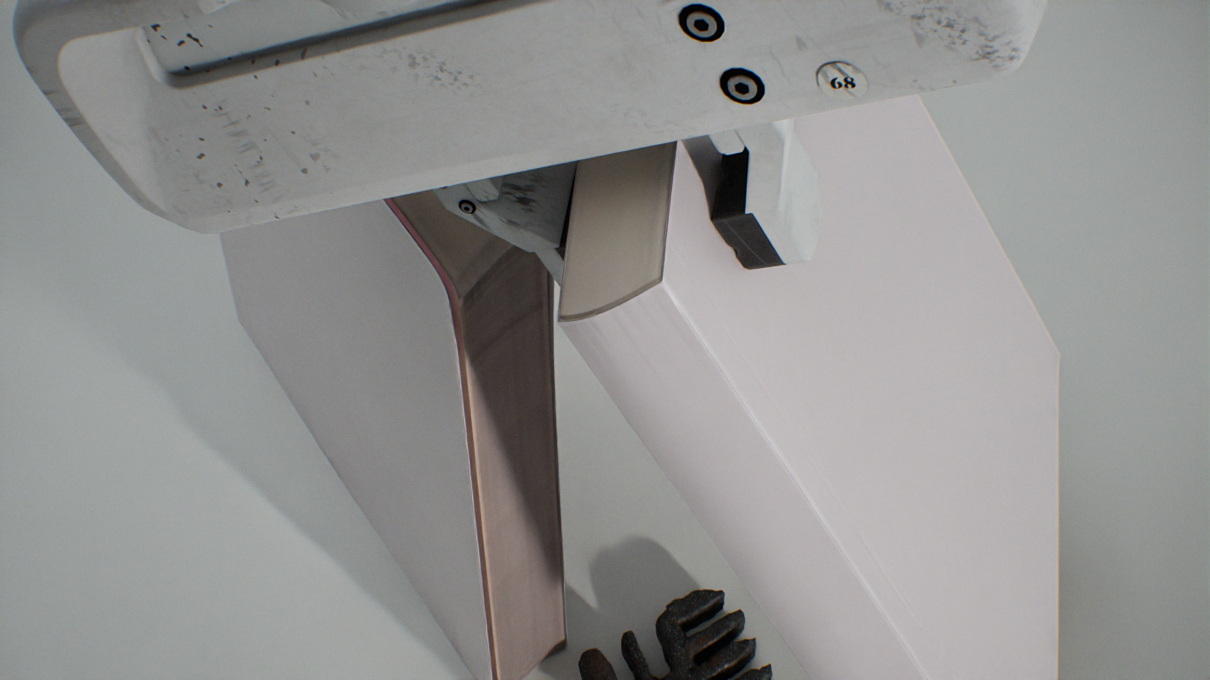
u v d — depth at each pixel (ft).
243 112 1.692
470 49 1.594
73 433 2.513
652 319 1.661
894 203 2.017
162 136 1.729
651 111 1.597
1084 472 2.481
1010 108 2.635
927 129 2.116
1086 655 2.410
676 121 1.599
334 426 2.397
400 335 2.027
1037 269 2.565
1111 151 2.615
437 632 2.429
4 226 2.602
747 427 1.722
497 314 1.921
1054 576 2.163
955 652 1.941
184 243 2.591
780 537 1.787
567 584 2.446
